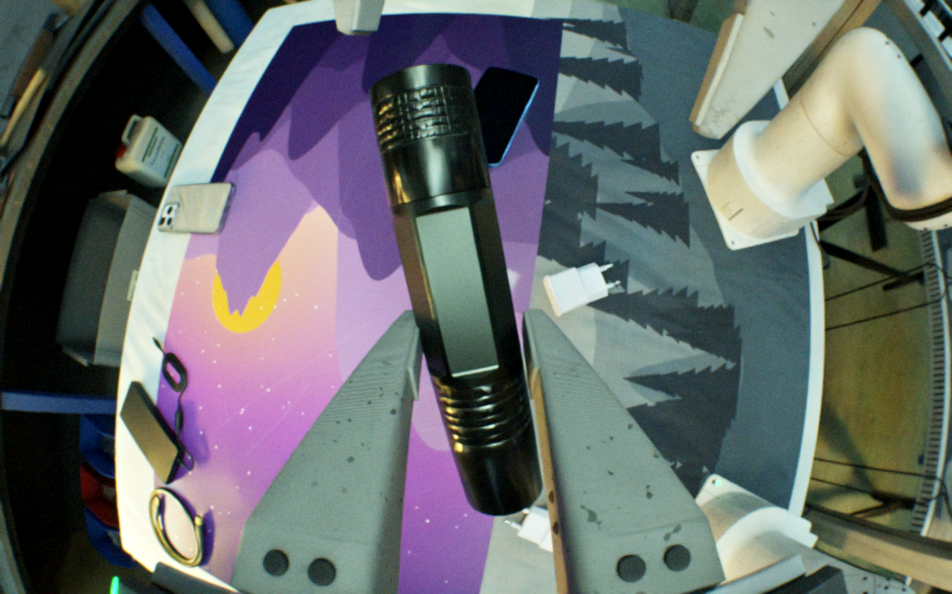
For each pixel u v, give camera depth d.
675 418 0.347
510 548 0.326
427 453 0.348
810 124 0.224
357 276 0.387
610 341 0.366
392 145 0.077
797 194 0.301
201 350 0.376
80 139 0.671
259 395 0.364
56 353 0.694
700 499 0.322
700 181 0.399
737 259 0.378
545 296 0.377
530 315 0.101
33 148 0.295
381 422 0.068
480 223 0.084
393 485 0.061
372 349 0.087
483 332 0.088
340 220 0.401
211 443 0.352
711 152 0.402
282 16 0.500
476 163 0.081
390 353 0.086
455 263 0.083
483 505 0.101
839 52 0.162
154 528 0.321
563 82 0.433
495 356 0.089
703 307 0.369
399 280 0.384
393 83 0.072
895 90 0.124
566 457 0.063
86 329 0.794
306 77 0.454
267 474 0.345
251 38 0.493
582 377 0.081
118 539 0.691
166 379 0.367
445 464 0.346
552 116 0.420
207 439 0.353
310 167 0.418
